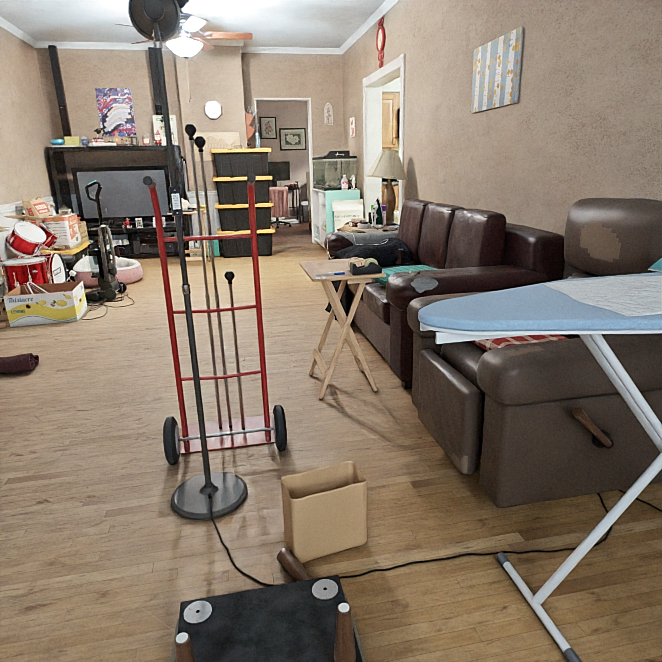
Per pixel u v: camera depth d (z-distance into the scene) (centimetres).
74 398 280.8
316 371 309.6
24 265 444.6
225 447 226.5
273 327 395.8
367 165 662.9
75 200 719.2
